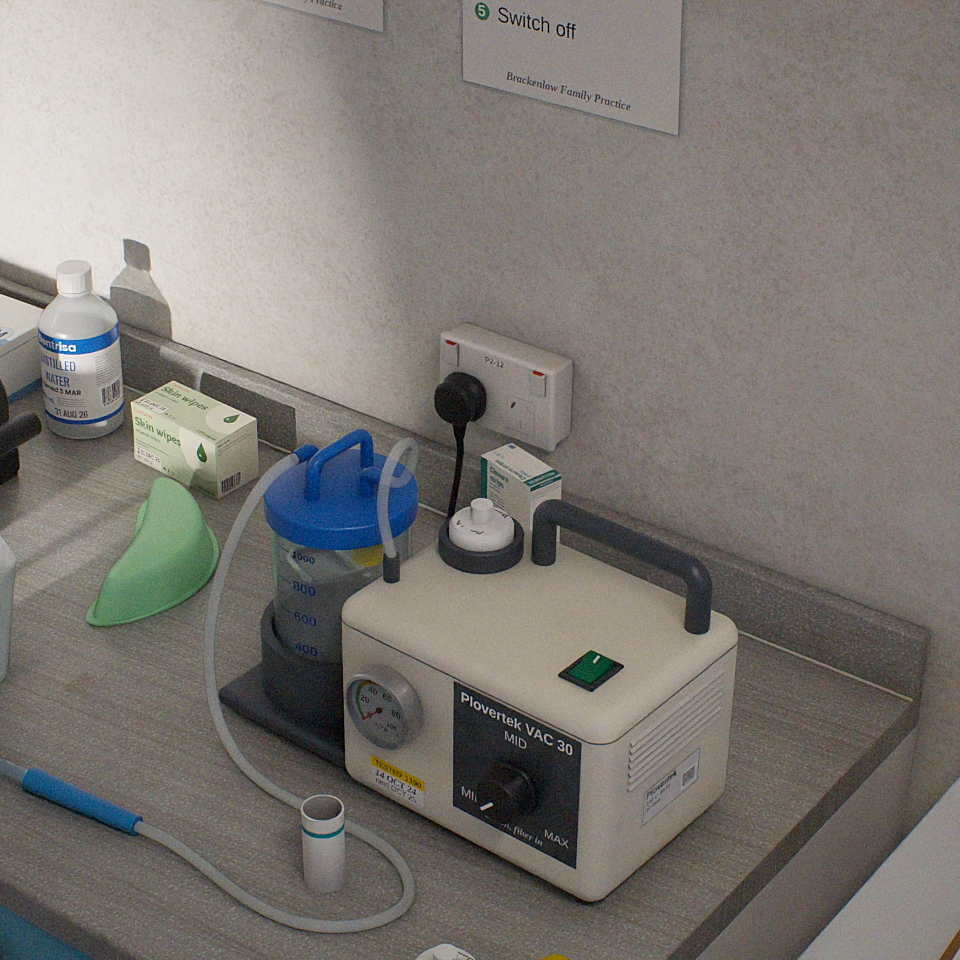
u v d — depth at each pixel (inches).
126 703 73.82
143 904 65.84
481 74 74.99
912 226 67.92
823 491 73.89
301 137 80.92
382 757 68.49
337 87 78.98
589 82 72.60
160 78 83.83
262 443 87.42
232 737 72.43
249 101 81.68
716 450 75.78
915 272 68.52
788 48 67.91
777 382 73.20
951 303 68.21
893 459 71.77
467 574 68.08
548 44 72.92
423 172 78.29
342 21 77.52
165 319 89.02
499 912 65.77
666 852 68.01
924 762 75.94
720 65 69.56
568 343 77.63
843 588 75.00
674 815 67.04
